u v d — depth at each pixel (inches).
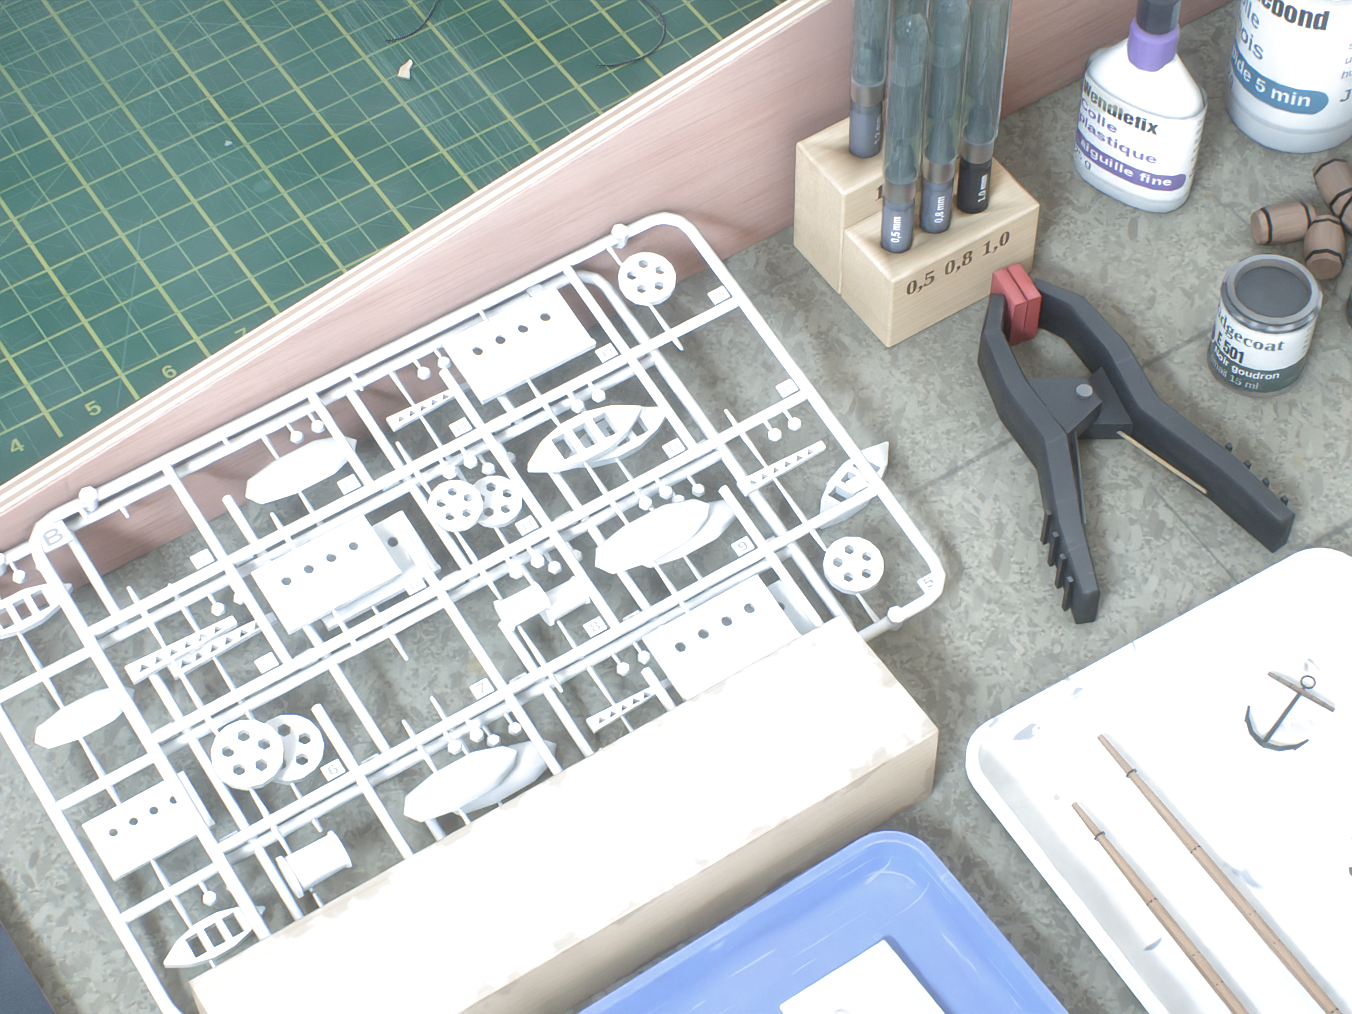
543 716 31.19
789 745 29.35
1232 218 35.35
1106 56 34.29
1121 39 36.71
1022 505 32.78
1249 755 30.65
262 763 30.18
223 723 30.38
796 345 34.25
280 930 28.18
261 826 29.55
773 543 31.59
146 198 35.16
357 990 27.78
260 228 34.84
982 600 32.00
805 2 32.66
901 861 29.66
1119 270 34.87
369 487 31.45
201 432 31.60
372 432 32.14
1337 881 29.72
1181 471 32.81
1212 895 29.65
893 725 29.48
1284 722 30.89
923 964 29.23
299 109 36.03
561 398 33.83
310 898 29.90
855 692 29.72
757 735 29.43
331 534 31.21
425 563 31.10
